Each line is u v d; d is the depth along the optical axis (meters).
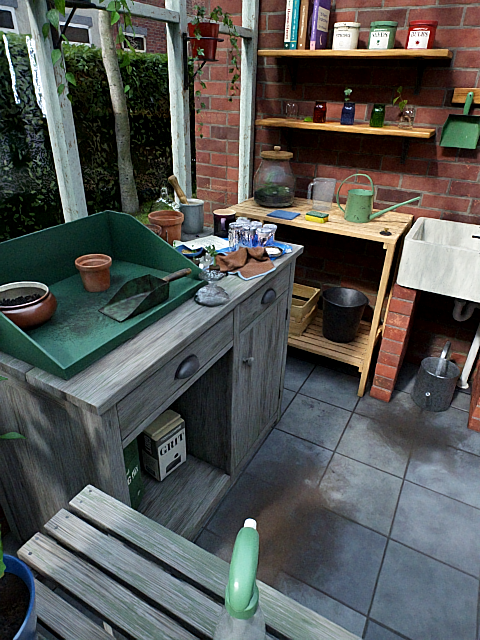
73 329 1.042
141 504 1.523
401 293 1.914
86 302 1.168
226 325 1.270
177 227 1.555
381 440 1.961
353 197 1.966
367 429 2.021
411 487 1.736
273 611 0.597
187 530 1.441
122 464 0.972
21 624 0.463
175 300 1.152
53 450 1.065
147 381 0.978
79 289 1.240
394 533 1.555
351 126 1.966
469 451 1.917
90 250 1.359
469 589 1.389
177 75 1.748
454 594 1.374
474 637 1.268
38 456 1.125
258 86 2.269
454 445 1.944
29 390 0.974
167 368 1.040
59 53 1.071
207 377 1.487
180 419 1.597
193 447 1.700
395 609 1.329
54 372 0.884
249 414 1.658
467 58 1.803
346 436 1.977
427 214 2.133
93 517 0.717
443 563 1.464
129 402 0.937
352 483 1.745
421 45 1.737
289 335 2.366
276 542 1.510
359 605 1.337
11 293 1.104
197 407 1.583
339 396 2.229
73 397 0.840
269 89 2.248
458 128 1.889
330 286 2.559
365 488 1.725
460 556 1.486
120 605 0.598
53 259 1.243
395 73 1.949
